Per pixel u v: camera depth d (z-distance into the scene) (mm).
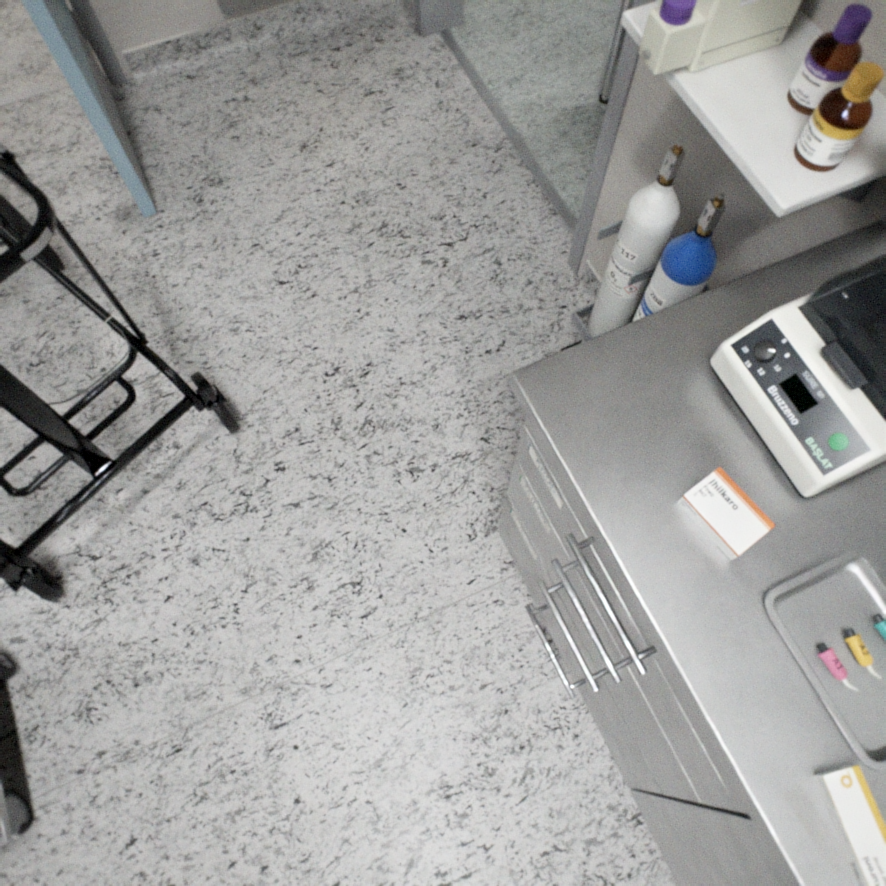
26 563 1505
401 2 2506
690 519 848
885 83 956
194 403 1634
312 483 1820
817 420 811
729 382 889
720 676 778
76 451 1444
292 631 1675
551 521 1171
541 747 1577
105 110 1895
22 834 1509
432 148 2265
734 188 1311
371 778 1552
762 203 1259
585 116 2320
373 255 2101
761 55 992
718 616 803
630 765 1332
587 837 1508
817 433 810
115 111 2180
